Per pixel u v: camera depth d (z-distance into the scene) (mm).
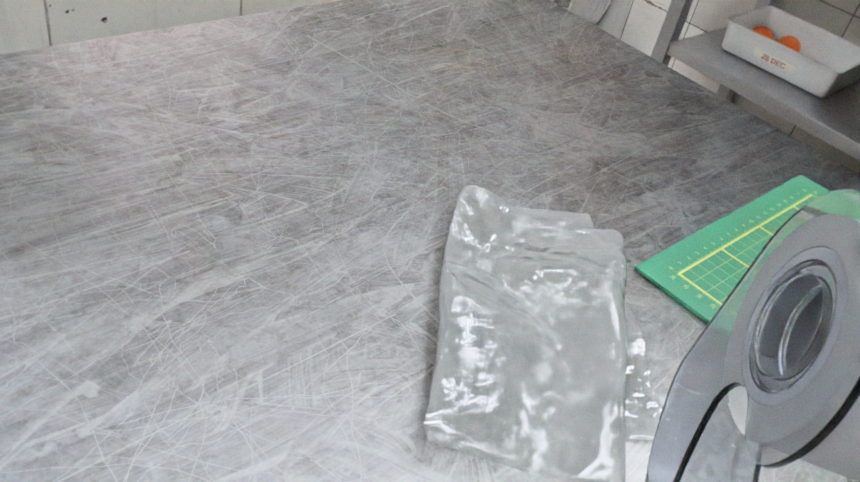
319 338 413
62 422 350
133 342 391
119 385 370
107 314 402
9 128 509
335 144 557
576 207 546
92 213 459
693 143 646
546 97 666
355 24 714
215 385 379
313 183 517
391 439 372
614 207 554
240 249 456
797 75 1721
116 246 441
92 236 444
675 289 489
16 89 544
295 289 438
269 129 558
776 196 597
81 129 521
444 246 489
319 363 400
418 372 406
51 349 379
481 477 364
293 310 426
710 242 535
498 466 370
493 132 606
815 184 621
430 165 557
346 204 506
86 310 402
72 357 378
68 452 339
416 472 360
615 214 548
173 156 515
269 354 399
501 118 625
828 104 1690
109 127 528
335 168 535
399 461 363
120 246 442
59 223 448
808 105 1669
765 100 1685
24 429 344
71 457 337
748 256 530
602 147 617
